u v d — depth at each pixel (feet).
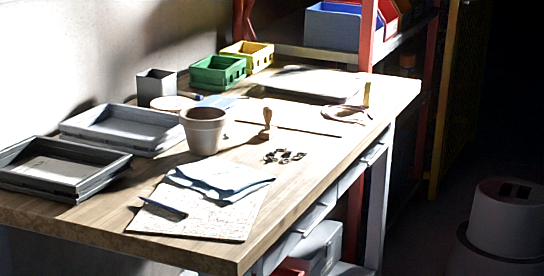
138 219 5.133
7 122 6.131
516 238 9.389
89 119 6.606
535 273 9.392
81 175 5.667
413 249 10.946
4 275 5.863
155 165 6.004
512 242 9.412
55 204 5.339
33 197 5.430
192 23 8.437
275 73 8.062
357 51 8.802
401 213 11.980
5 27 5.943
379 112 7.322
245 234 4.981
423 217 11.878
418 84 8.239
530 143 14.917
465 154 14.306
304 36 8.995
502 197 9.465
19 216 5.264
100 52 7.043
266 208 5.370
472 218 9.771
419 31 13.762
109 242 5.031
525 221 9.320
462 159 14.079
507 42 22.216
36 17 6.225
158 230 5.001
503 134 15.331
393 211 11.128
